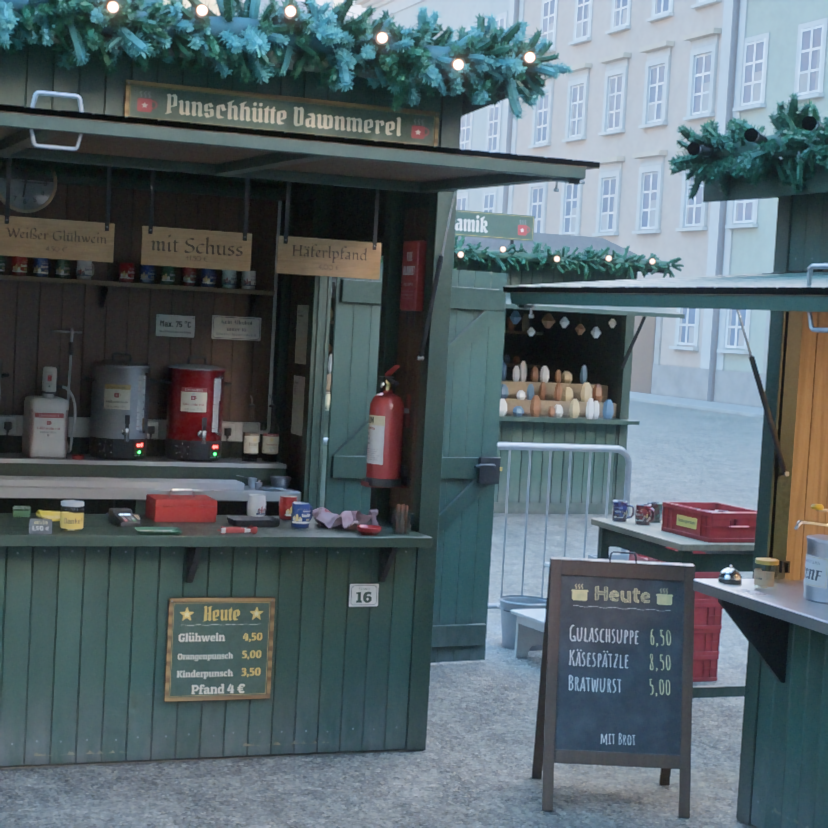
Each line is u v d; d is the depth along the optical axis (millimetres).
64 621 6291
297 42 6091
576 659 6188
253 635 6548
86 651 6329
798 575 6114
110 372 8154
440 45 6373
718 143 5716
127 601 6372
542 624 8610
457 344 8452
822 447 6110
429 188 6476
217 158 5967
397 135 6608
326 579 6653
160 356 8537
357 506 8292
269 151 5036
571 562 6241
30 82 6101
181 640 6446
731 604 5764
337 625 6683
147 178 8422
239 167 5953
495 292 8527
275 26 6056
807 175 5409
